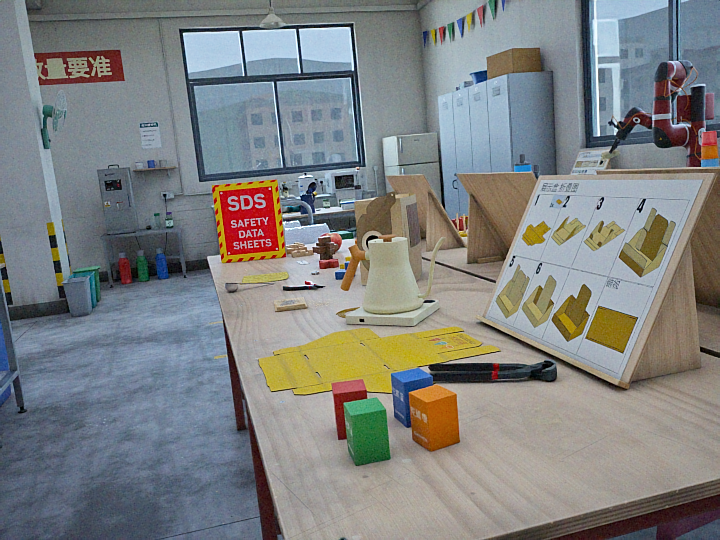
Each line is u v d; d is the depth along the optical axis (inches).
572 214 44.73
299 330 53.88
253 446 67.98
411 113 338.56
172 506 89.47
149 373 153.19
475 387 37.01
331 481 27.50
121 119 301.16
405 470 27.87
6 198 227.82
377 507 25.09
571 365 39.23
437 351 44.28
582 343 38.89
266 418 35.23
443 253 89.43
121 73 298.28
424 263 82.39
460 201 269.24
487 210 76.93
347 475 27.90
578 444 28.81
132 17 294.90
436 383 38.25
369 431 28.57
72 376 156.54
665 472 25.73
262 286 76.46
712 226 43.64
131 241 309.97
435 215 92.09
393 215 68.52
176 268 317.35
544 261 45.85
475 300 58.97
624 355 35.31
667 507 24.46
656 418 30.75
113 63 296.78
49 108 234.44
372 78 330.37
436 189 320.15
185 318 210.57
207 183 315.68
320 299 65.80
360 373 41.11
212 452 105.88
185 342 179.38
